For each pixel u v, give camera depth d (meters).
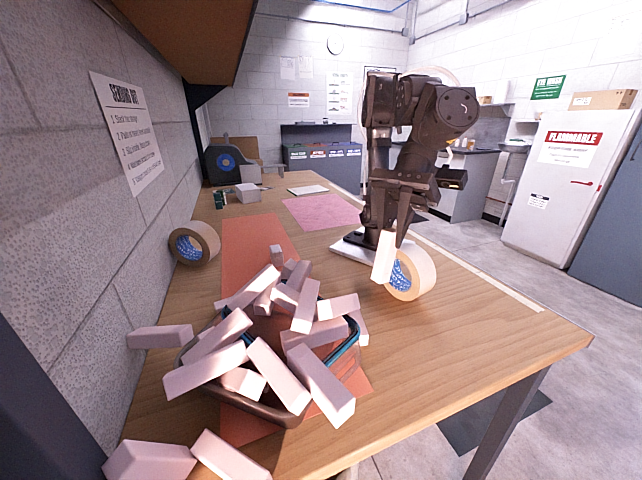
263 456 0.294
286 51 3.498
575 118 1.922
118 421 0.320
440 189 3.188
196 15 0.485
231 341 0.347
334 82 3.884
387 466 0.961
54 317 0.245
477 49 3.028
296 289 0.437
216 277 0.628
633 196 1.697
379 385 0.372
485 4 2.863
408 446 1.020
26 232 0.229
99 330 0.311
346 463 0.300
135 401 0.352
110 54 0.482
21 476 0.171
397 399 0.353
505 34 2.717
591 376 1.291
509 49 2.703
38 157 0.258
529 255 2.410
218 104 3.462
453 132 0.322
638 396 1.198
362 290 0.578
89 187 0.340
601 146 1.811
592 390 1.225
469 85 3.194
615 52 1.995
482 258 2.381
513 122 2.776
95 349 0.298
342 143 4.071
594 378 1.281
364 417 0.332
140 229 0.489
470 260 2.348
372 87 0.590
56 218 0.269
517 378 0.399
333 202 1.183
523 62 2.599
